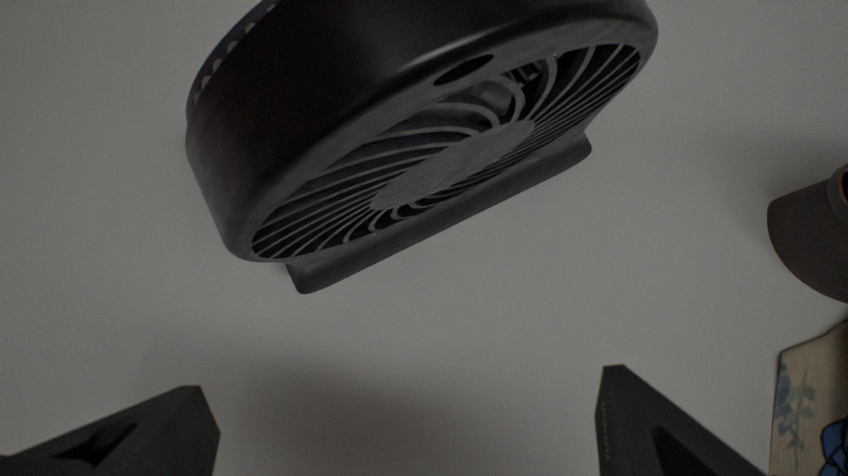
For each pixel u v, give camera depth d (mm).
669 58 337
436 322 323
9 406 322
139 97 340
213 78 153
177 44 343
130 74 342
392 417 318
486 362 320
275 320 325
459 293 324
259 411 320
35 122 340
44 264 330
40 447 101
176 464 114
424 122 162
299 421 319
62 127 339
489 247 327
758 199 327
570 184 330
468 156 209
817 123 331
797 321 319
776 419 312
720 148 330
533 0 132
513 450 315
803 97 333
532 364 320
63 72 343
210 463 131
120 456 98
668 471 115
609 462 122
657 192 328
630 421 114
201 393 130
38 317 327
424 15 129
